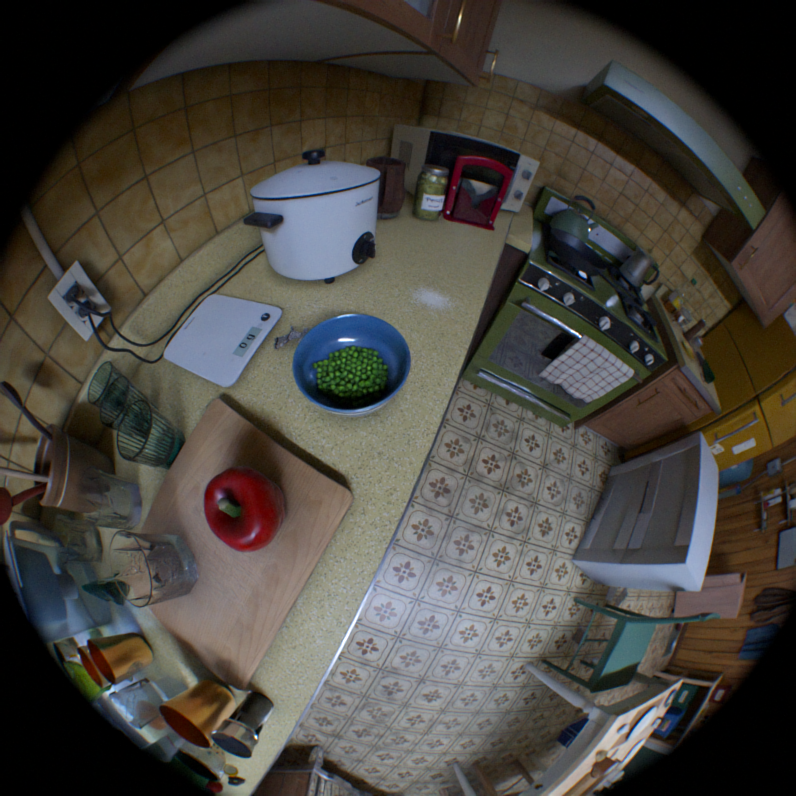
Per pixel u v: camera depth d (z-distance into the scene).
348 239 0.368
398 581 0.970
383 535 0.270
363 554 0.257
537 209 0.866
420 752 0.418
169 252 0.274
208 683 0.105
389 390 0.327
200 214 0.290
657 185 0.414
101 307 0.162
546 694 0.637
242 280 0.421
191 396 0.302
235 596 0.187
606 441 1.447
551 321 0.774
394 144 0.622
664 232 0.579
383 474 0.302
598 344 0.748
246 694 0.125
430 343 0.399
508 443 1.339
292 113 0.270
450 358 0.391
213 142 0.187
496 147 0.492
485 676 0.742
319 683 0.165
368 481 0.296
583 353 0.796
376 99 0.415
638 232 0.688
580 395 0.973
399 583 0.966
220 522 0.160
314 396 0.303
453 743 0.464
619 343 0.733
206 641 0.143
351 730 0.494
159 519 0.200
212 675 0.125
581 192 0.713
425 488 1.180
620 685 0.337
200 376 0.319
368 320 0.330
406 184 0.690
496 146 0.488
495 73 0.335
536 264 0.679
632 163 0.416
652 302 0.888
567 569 1.046
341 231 0.344
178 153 0.142
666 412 0.894
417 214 0.603
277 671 0.162
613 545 0.863
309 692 0.154
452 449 1.283
